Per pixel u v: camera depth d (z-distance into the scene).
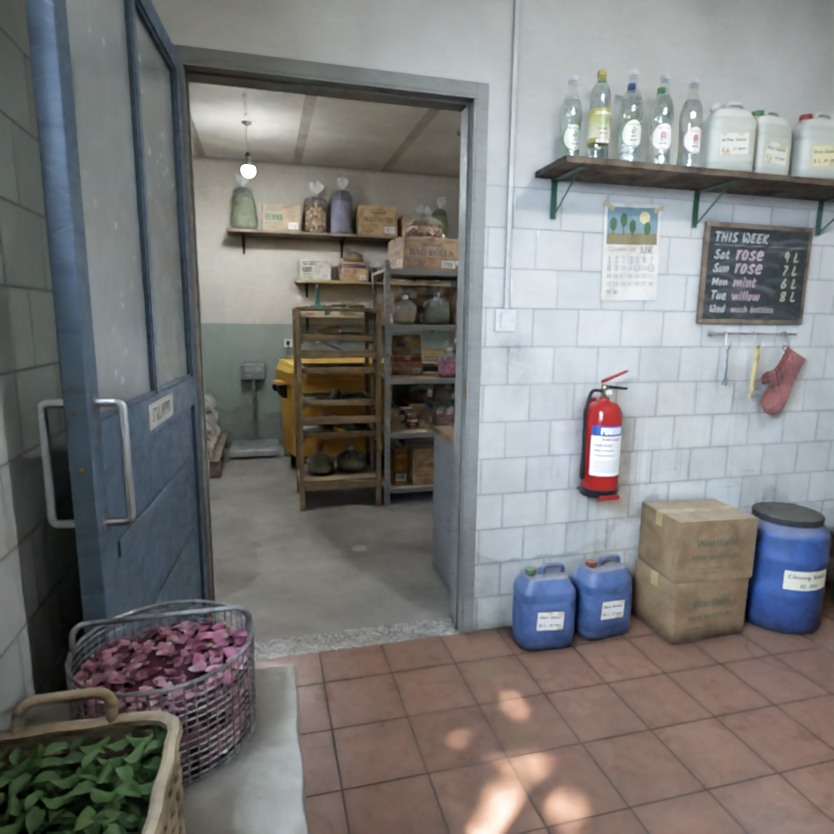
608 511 2.515
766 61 2.348
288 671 1.122
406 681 2.097
